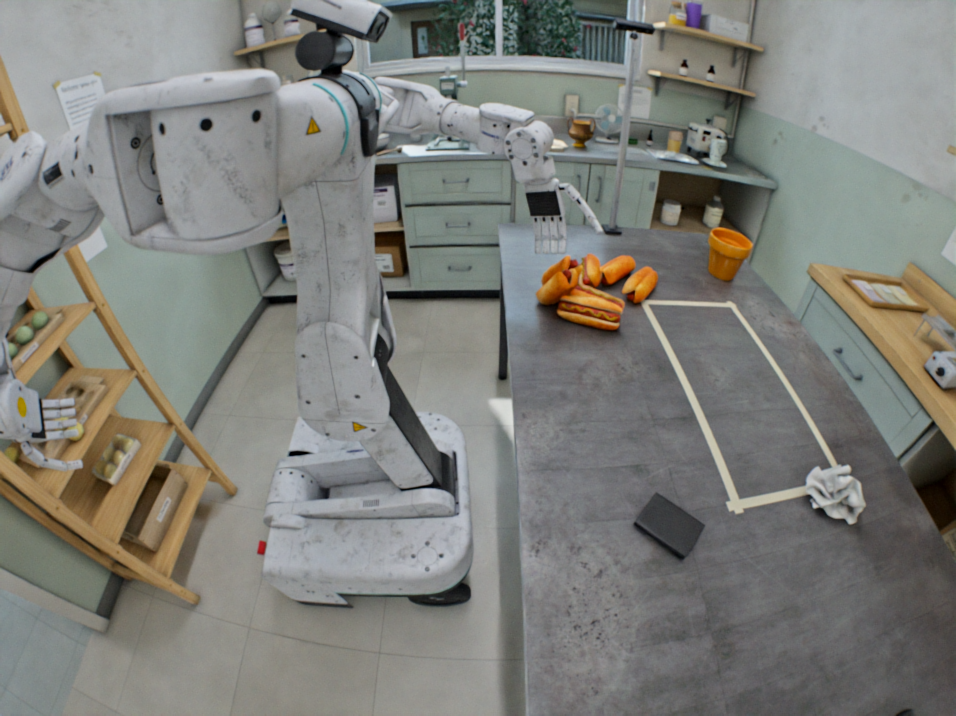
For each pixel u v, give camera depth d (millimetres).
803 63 1198
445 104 760
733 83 1729
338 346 543
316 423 652
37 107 629
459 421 1637
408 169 1734
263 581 1101
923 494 706
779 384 749
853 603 378
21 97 567
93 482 843
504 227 1333
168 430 1016
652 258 1172
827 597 399
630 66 932
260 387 1795
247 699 793
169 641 880
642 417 707
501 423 1624
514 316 948
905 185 844
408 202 1847
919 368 580
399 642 986
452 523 918
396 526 911
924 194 770
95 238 981
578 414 720
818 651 343
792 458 603
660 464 628
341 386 596
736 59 1626
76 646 767
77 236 309
